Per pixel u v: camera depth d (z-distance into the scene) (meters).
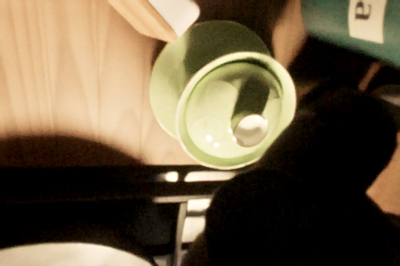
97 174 0.313
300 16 0.266
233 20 0.252
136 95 0.264
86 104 0.257
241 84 0.191
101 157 0.287
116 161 0.294
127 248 0.266
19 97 0.239
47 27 0.219
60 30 0.222
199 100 0.195
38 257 0.293
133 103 0.267
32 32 0.218
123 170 0.319
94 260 0.315
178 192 0.309
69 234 0.250
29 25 0.216
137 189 0.304
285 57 0.283
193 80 0.190
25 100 0.242
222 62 0.192
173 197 0.305
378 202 0.219
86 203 0.280
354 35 0.205
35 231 0.250
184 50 0.242
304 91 0.266
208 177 0.356
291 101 0.219
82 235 0.254
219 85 0.190
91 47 0.234
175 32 0.133
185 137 0.215
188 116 0.203
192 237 0.404
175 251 0.349
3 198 0.264
